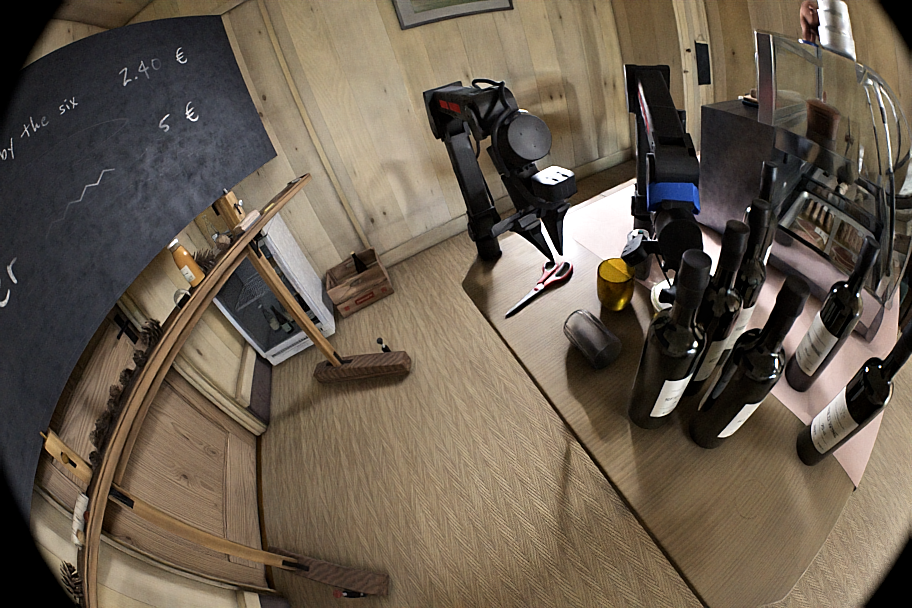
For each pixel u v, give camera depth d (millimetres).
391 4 1355
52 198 195
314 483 1171
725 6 1163
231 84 873
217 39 720
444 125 607
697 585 199
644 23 1649
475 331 1647
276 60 1279
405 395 1452
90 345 523
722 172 554
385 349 1550
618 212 847
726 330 302
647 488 337
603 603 586
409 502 1043
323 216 1968
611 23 1888
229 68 840
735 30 1259
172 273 1165
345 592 679
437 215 2334
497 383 1374
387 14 1389
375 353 1560
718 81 1777
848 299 197
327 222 2003
